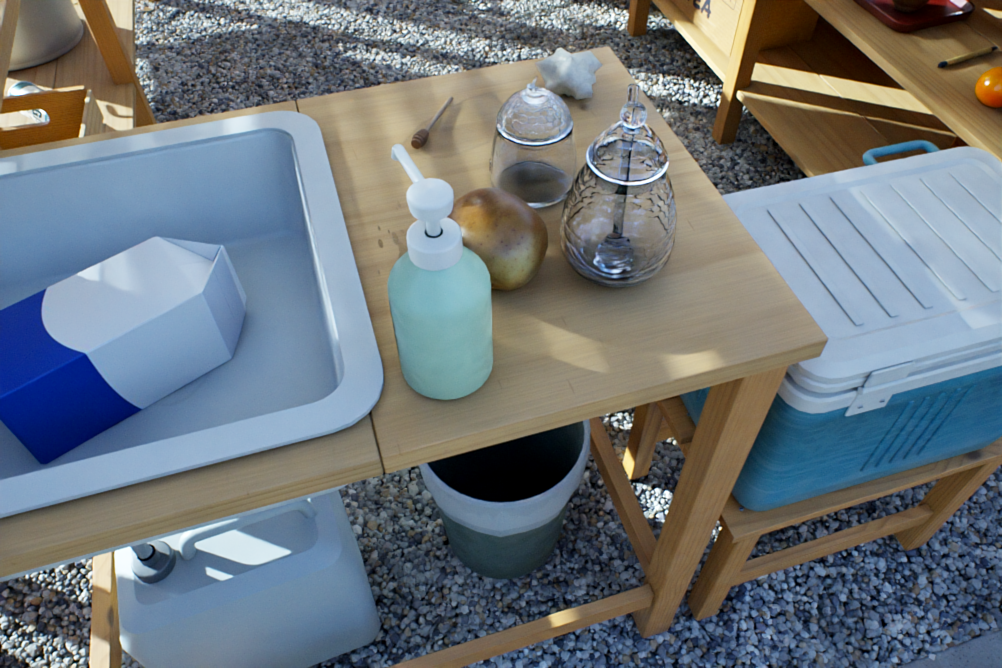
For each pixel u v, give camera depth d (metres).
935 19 1.397
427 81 0.840
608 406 0.580
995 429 0.978
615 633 1.169
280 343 0.757
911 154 1.661
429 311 0.494
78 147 0.752
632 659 1.148
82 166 0.742
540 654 1.152
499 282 0.601
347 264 0.648
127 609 0.910
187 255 0.710
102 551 0.620
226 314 0.725
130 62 1.695
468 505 0.983
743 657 1.145
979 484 1.095
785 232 0.848
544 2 2.414
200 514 0.522
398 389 0.575
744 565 1.107
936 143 1.686
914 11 1.439
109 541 0.513
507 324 0.616
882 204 0.881
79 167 0.742
